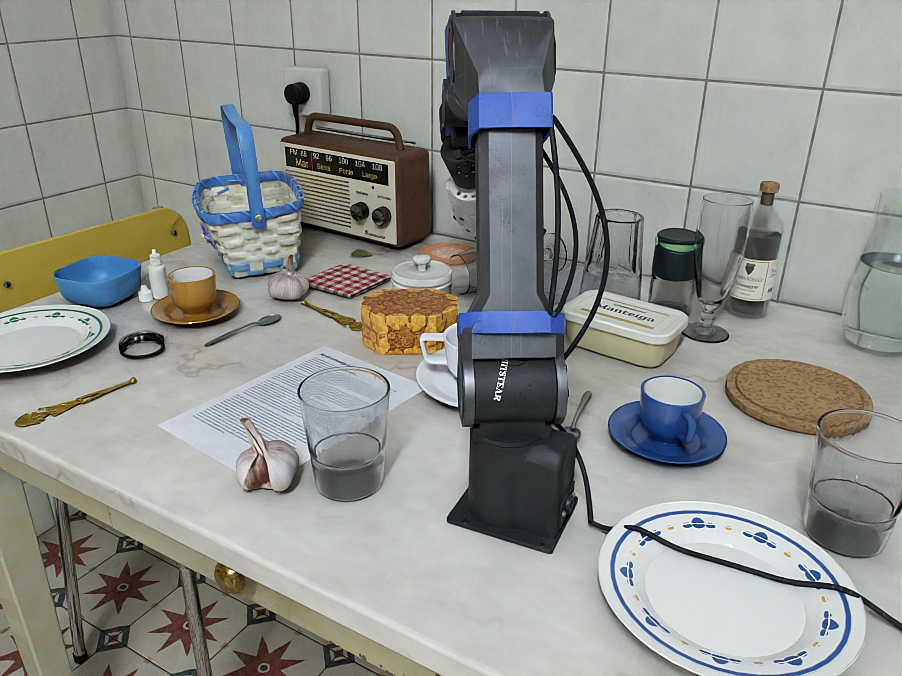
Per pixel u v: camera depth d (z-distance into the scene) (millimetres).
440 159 1328
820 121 1006
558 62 1156
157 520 672
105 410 812
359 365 908
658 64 1083
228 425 787
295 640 1492
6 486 1001
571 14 1120
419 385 835
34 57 1493
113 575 1646
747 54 1020
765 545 613
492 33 599
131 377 877
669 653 509
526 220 585
